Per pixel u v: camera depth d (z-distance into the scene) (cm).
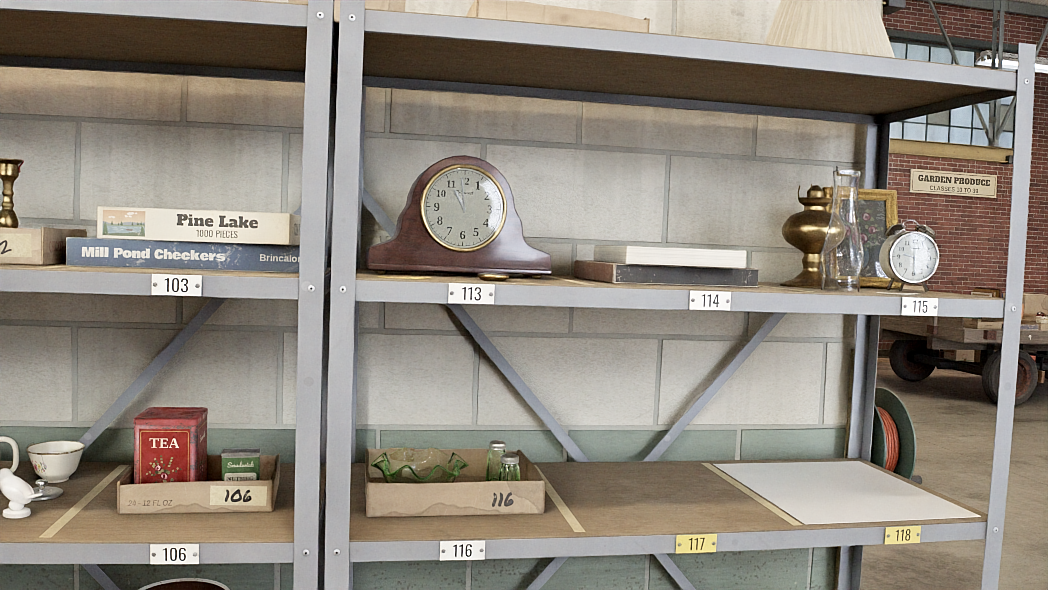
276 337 168.6
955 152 828.8
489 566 179.1
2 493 137.3
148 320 163.9
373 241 170.7
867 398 187.5
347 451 123.6
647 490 157.5
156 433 134.9
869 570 368.4
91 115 159.9
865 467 179.3
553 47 135.6
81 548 118.0
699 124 181.5
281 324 168.6
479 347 176.0
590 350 180.1
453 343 174.9
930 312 139.1
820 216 156.2
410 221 140.4
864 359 187.8
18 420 160.8
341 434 123.3
